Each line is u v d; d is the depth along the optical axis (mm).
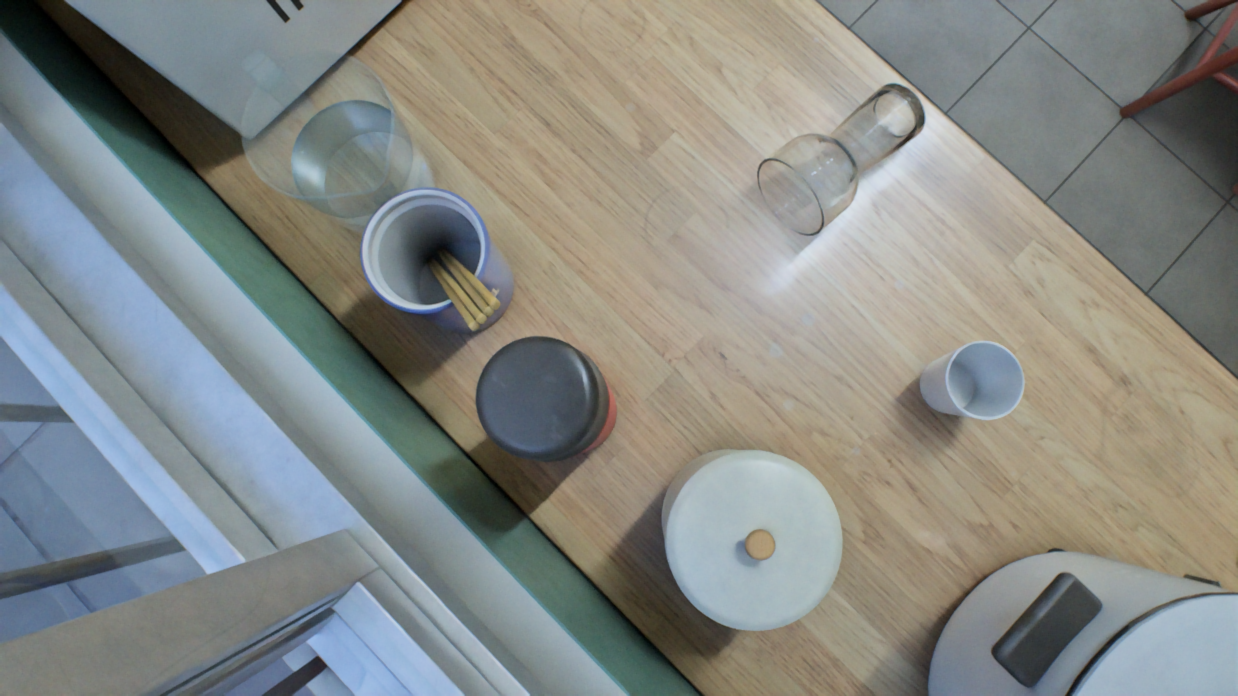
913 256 638
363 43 673
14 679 186
